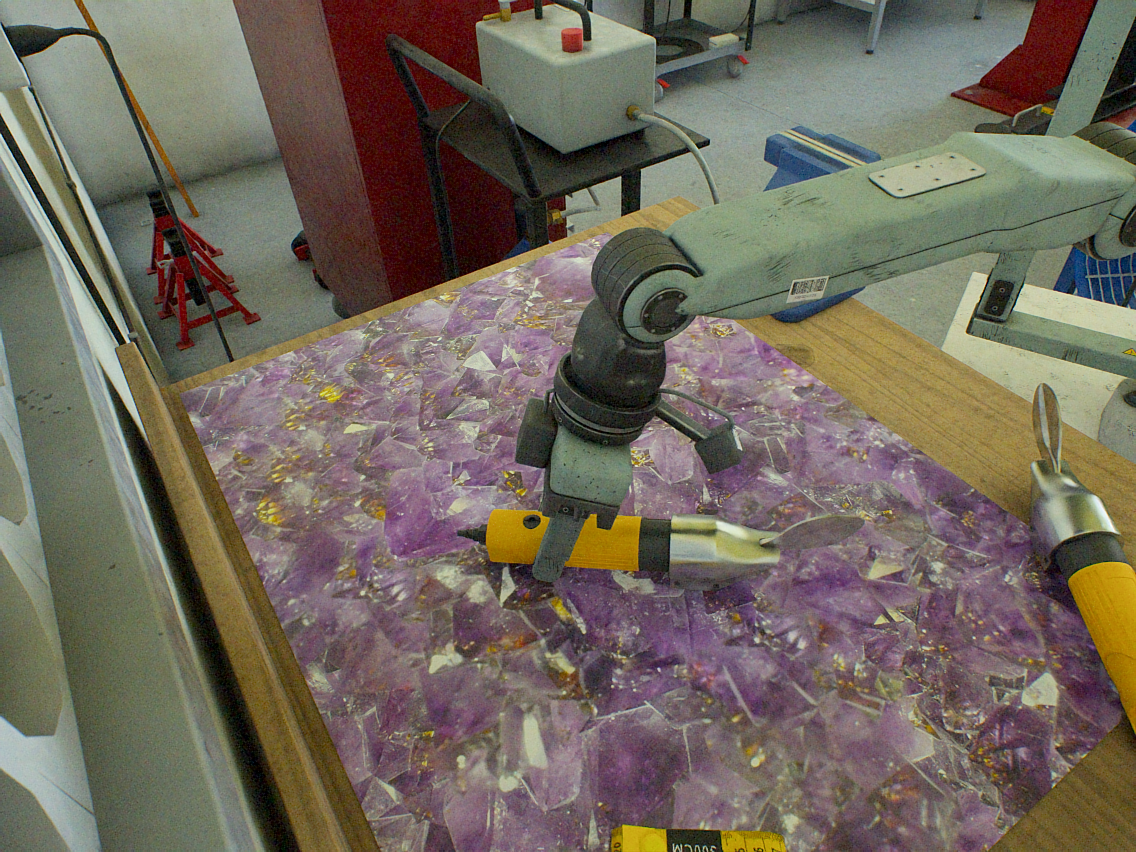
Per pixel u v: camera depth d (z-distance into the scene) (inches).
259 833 16.20
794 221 17.55
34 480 16.89
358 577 23.28
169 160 117.02
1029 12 163.89
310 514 25.17
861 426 27.15
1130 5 25.78
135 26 105.38
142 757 12.32
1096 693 19.79
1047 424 23.53
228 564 22.21
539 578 22.00
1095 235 20.07
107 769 12.20
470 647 21.43
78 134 108.72
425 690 20.55
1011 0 170.28
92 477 16.89
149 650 13.72
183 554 25.61
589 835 17.79
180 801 11.80
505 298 33.75
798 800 18.17
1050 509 21.97
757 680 20.40
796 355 30.21
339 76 52.21
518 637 21.60
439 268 65.44
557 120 45.99
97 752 12.41
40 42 29.49
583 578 22.95
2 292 22.50
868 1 144.79
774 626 21.54
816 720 19.55
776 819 17.89
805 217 17.63
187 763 12.22
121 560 15.21
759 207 18.13
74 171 102.87
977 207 17.84
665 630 21.58
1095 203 18.86
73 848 10.48
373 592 22.87
